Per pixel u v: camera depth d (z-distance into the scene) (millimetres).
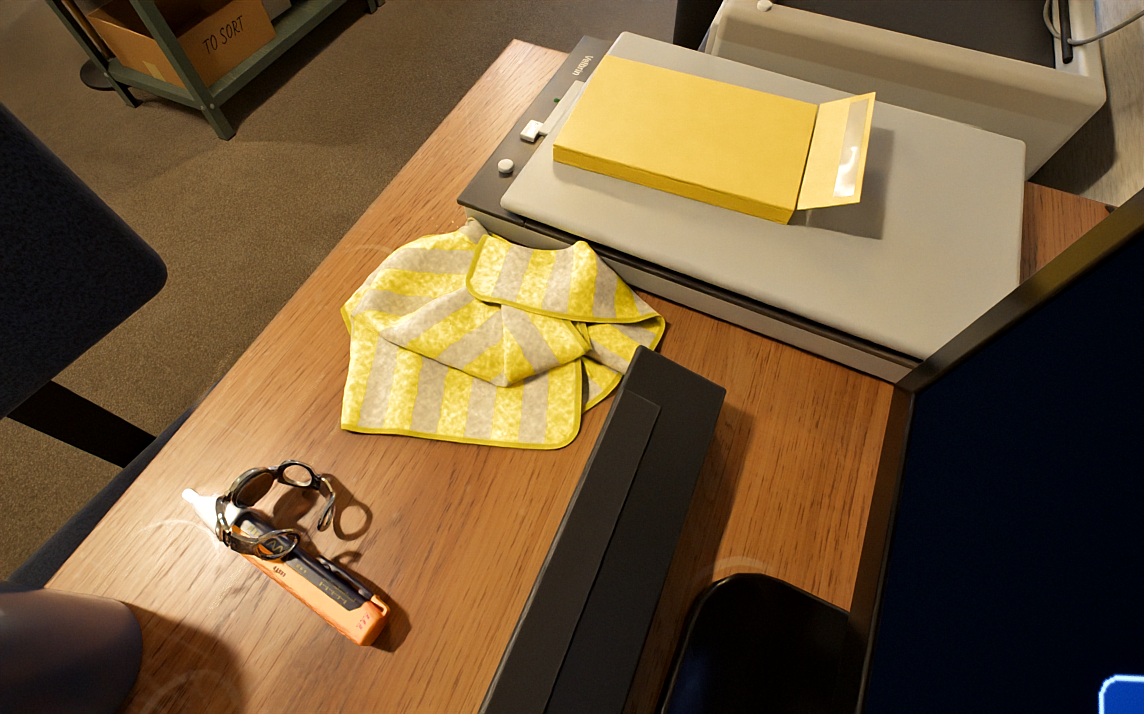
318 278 426
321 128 1619
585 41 533
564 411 369
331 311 410
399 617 308
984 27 568
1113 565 133
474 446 359
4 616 224
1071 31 531
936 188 418
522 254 408
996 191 418
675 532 297
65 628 251
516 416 369
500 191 429
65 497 1066
